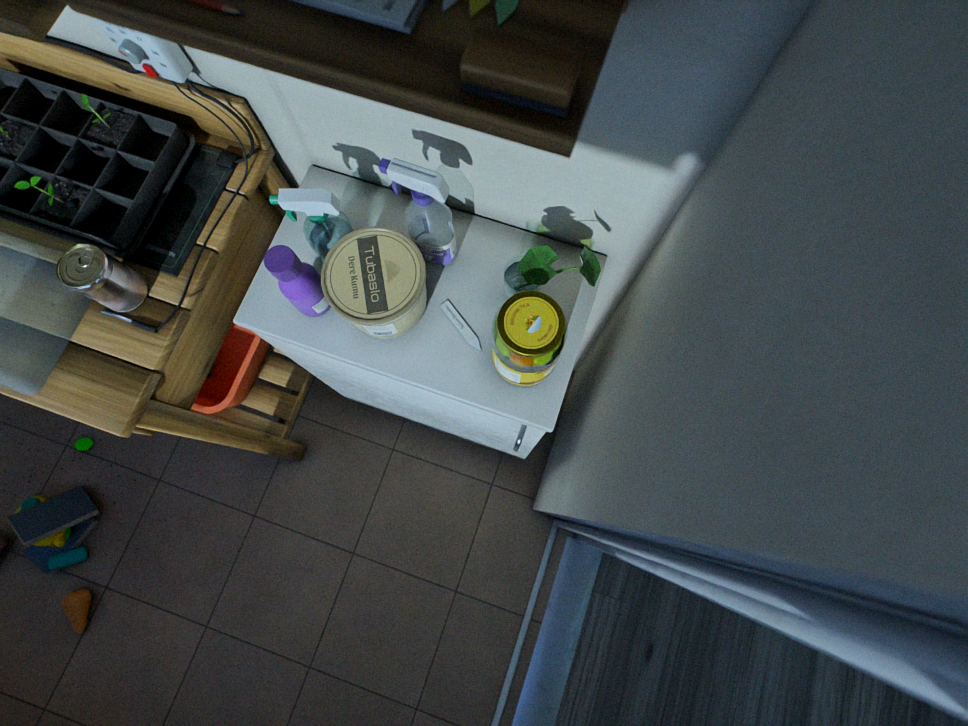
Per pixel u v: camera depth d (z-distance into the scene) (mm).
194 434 1093
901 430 185
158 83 907
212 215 973
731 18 502
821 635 422
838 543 198
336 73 422
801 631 447
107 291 854
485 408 923
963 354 169
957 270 184
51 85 971
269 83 843
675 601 1623
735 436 323
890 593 210
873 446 197
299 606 1613
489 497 1699
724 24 510
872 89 293
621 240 937
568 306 969
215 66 848
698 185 704
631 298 1000
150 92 944
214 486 1701
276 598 1618
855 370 223
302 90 832
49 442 1734
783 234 352
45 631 1591
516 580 1636
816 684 1568
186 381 1038
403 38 440
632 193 803
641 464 524
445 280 981
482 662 1577
